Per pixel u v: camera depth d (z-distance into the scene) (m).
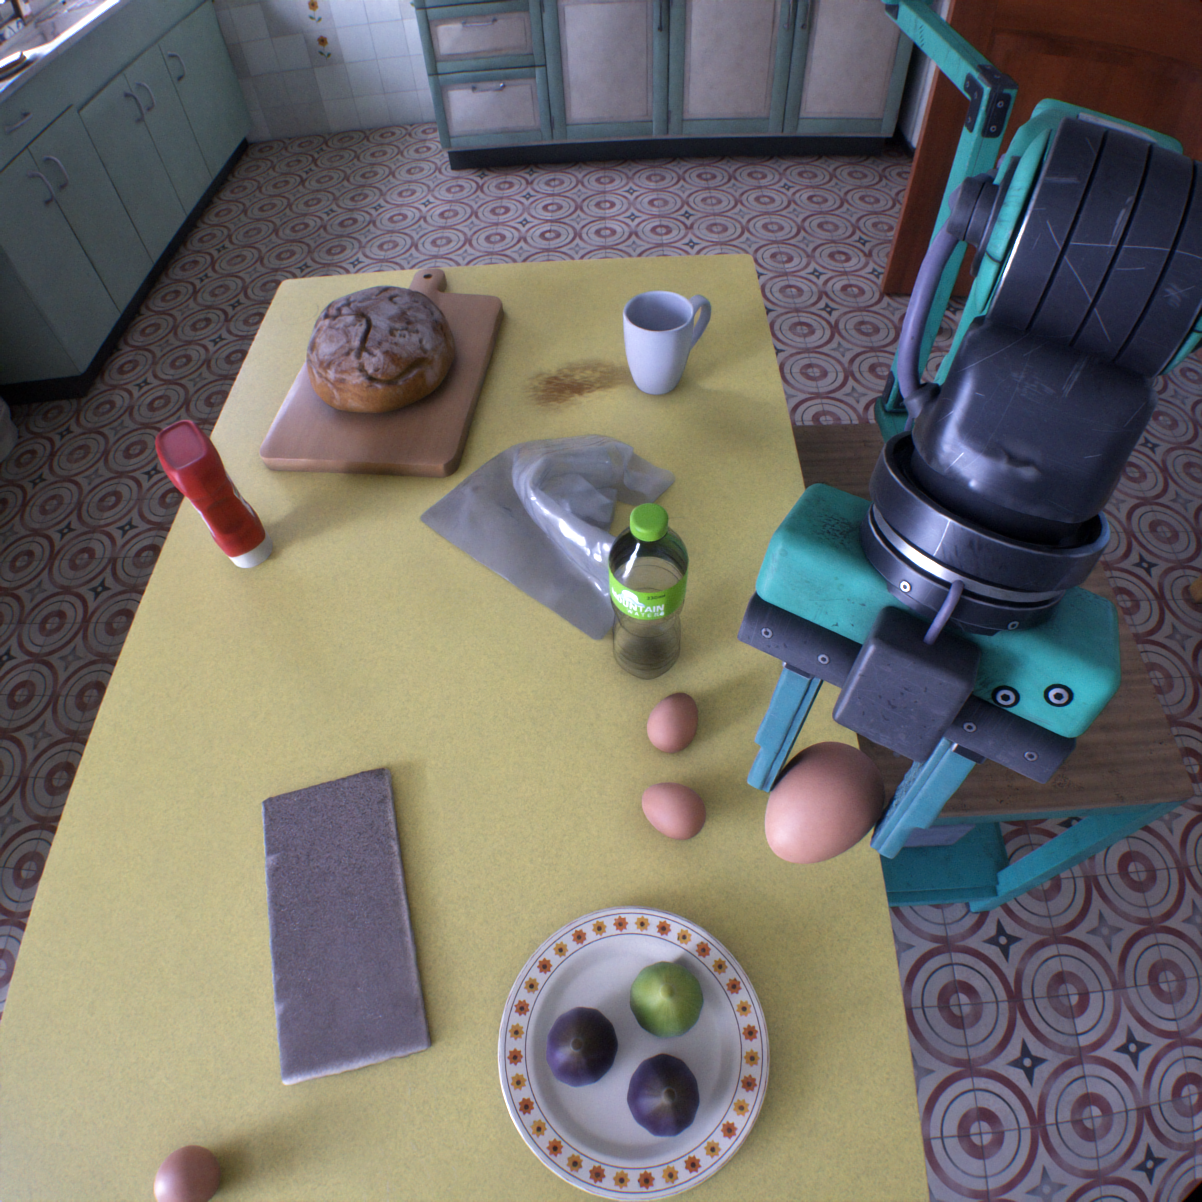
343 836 0.607
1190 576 1.596
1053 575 0.186
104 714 0.695
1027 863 1.031
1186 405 1.921
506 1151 0.479
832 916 0.557
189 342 2.334
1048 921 1.210
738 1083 0.483
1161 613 1.546
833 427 1.070
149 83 2.350
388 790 0.628
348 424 0.879
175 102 2.522
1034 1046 1.100
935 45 0.707
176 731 0.681
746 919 0.561
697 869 0.585
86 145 2.060
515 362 0.962
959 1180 1.001
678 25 2.385
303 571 0.782
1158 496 1.737
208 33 2.699
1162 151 0.143
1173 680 1.451
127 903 0.588
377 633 0.731
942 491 0.197
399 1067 0.513
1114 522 1.698
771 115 2.634
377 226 2.672
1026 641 0.204
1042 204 0.149
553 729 0.661
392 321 0.850
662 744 0.617
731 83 2.547
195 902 0.588
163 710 0.694
